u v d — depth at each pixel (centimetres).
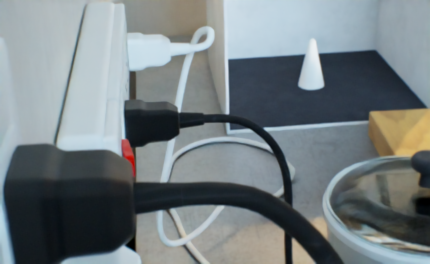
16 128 24.0
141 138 42.5
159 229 61.4
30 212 20.7
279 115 91.6
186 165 81.4
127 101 43.0
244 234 68.8
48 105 35.2
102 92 40.8
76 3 51.8
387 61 107.0
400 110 85.4
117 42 49.0
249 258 65.3
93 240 21.5
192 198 22.3
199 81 103.8
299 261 64.7
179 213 72.4
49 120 35.2
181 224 69.8
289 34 110.0
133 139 42.5
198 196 22.4
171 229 69.9
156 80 104.6
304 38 110.4
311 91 98.2
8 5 27.2
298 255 65.5
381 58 108.7
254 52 110.6
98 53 46.5
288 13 108.6
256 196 22.4
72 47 47.3
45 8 36.5
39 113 32.4
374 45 112.0
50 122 35.5
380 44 109.8
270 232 68.9
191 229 69.8
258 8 107.9
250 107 94.0
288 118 90.7
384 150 79.7
